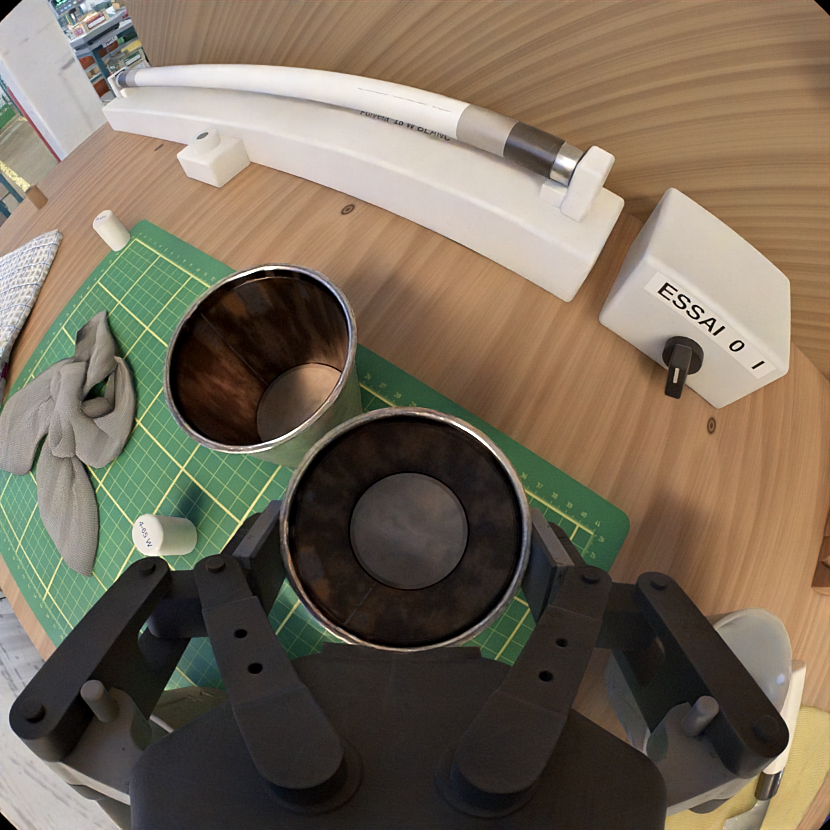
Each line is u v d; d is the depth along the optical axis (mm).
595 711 155
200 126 252
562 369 214
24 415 195
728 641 124
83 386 186
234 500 187
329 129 222
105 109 285
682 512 189
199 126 253
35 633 153
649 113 174
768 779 108
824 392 216
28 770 319
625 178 233
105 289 231
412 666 60
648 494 192
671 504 190
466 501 178
